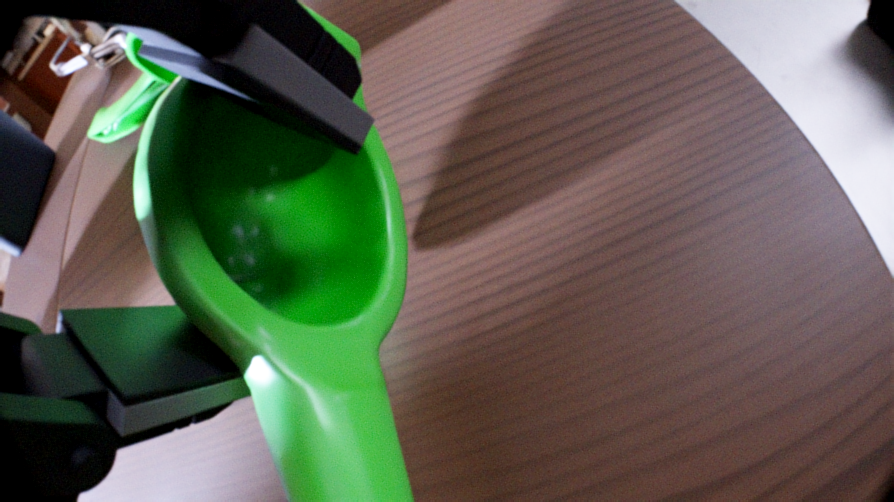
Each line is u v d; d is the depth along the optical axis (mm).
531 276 90
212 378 58
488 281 93
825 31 172
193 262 51
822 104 159
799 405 63
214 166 84
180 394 51
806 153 80
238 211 92
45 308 156
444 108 114
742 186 83
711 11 199
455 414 84
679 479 67
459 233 99
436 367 89
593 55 107
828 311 67
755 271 76
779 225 77
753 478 62
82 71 308
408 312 95
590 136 98
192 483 94
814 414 61
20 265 195
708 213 84
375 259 92
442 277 96
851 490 51
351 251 96
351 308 82
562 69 108
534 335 86
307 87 52
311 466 52
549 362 83
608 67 105
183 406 52
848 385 60
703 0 204
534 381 82
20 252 194
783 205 78
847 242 70
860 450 54
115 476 103
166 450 101
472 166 104
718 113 91
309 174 98
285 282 93
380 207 95
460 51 121
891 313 60
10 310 182
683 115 93
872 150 142
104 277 140
